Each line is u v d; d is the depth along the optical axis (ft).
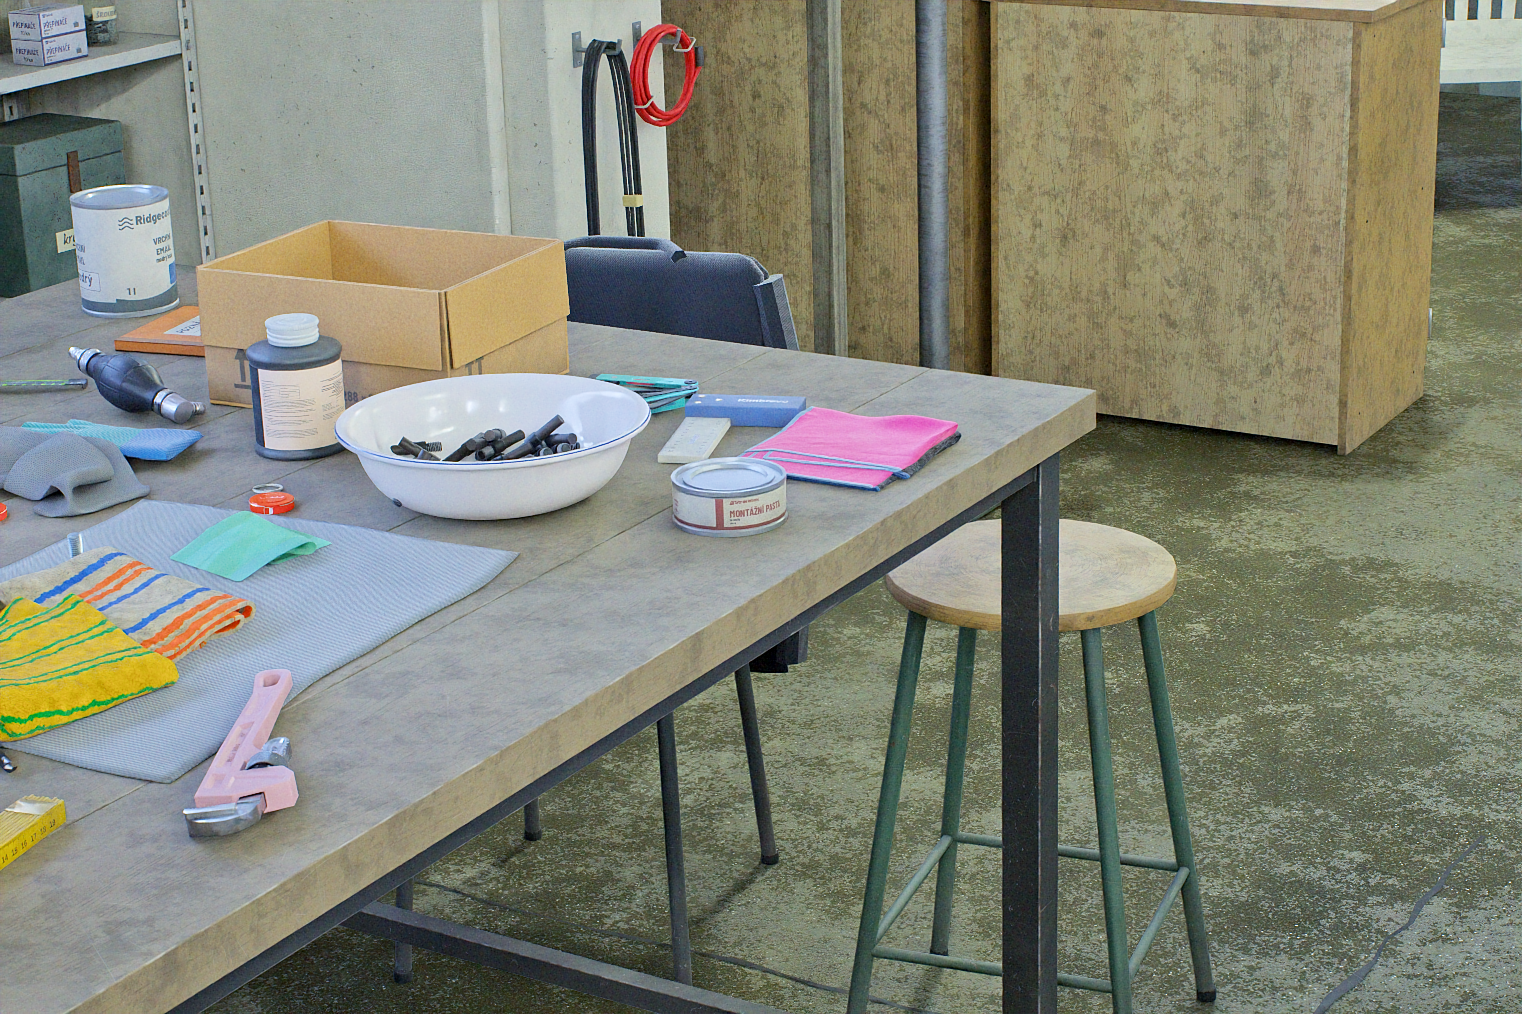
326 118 16.257
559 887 12.544
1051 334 19.029
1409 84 18.208
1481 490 17.420
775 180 19.821
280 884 5.829
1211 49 17.830
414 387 8.466
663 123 16.170
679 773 13.692
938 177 16.882
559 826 13.154
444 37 15.641
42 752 6.501
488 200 15.814
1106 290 18.716
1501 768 13.457
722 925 12.145
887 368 9.407
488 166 15.744
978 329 19.432
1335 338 17.964
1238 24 17.687
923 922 12.115
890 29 18.991
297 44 16.209
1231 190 18.040
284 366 8.521
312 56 16.177
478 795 6.402
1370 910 12.096
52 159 16.294
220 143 16.742
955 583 10.247
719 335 11.723
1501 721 13.994
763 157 19.818
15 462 8.526
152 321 10.143
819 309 18.045
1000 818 13.092
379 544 7.830
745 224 20.062
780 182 19.804
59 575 7.285
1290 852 12.658
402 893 11.630
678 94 20.036
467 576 7.558
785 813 13.216
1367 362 18.276
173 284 10.479
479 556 7.709
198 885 5.826
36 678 6.653
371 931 11.294
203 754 6.462
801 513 7.996
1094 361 18.918
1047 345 19.070
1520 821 12.893
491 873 12.700
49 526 8.089
